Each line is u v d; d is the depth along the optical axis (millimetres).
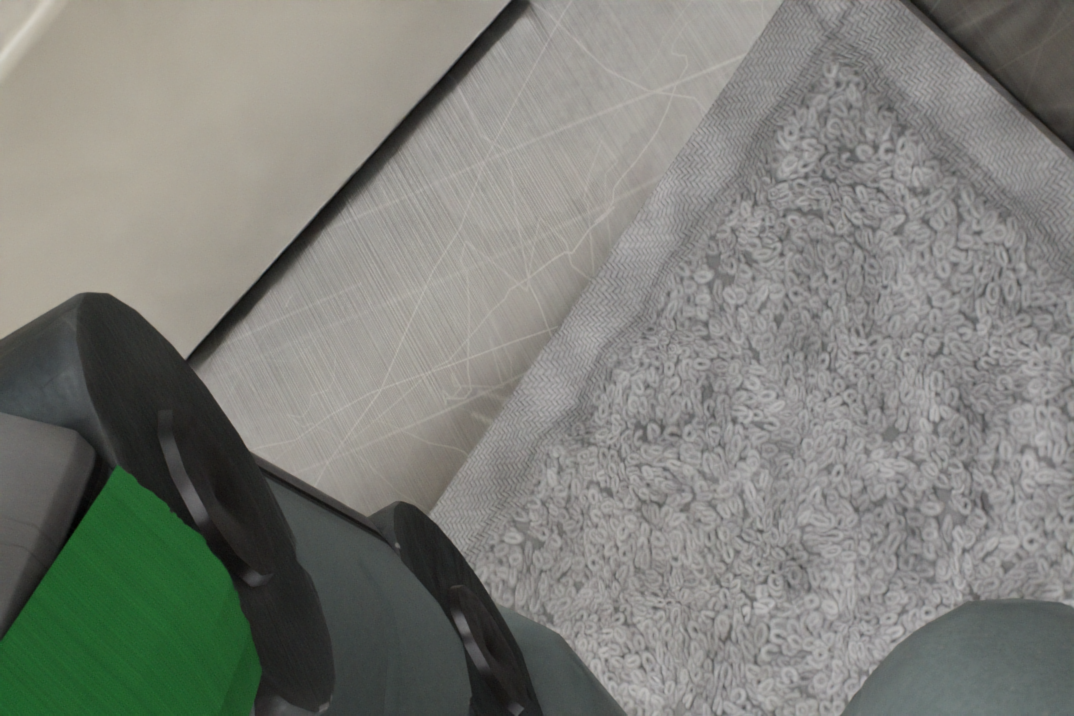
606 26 443
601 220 441
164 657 99
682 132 433
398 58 451
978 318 393
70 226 447
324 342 473
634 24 440
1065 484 383
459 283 457
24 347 114
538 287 447
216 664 103
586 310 435
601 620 427
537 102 450
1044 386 386
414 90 459
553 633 160
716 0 431
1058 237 387
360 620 129
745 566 413
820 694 404
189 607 104
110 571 101
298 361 476
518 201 451
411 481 459
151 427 115
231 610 108
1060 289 386
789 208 414
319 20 435
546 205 447
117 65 422
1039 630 174
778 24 418
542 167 449
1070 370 384
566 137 446
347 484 467
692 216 424
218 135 446
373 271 468
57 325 114
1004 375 390
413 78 457
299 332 477
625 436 428
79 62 418
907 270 401
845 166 409
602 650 427
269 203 465
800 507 408
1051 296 387
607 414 430
